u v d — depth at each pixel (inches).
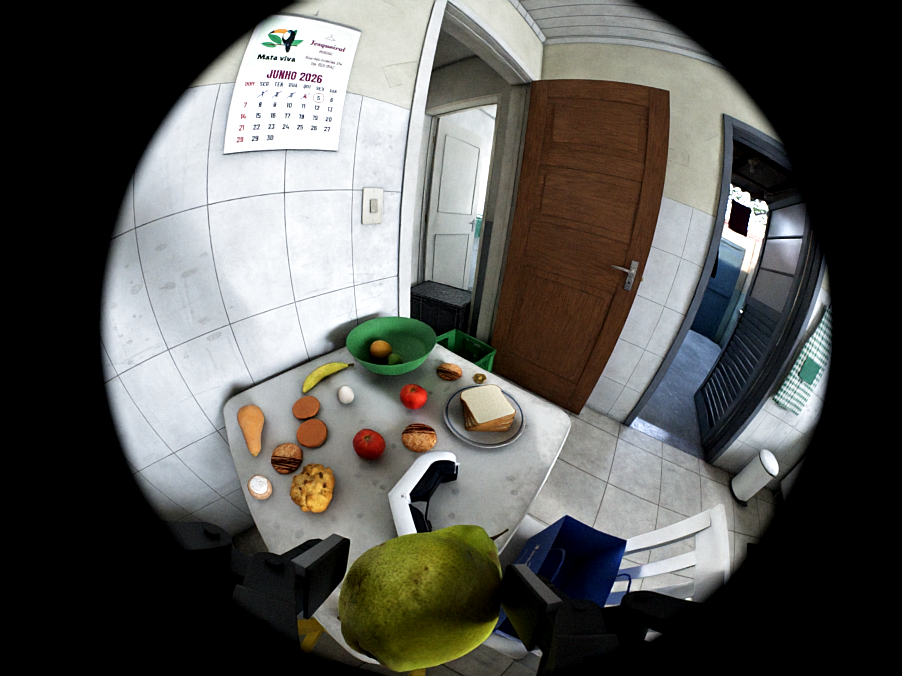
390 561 2.13
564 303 50.62
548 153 40.17
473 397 20.29
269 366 20.43
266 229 15.70
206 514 11.86
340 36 8.74
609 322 45.03
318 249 21.22
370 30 10.26
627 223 36.25
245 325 16.92
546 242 48.49
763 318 30.44
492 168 54.99
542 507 34.30
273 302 18.99
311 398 18.65
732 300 102.76
